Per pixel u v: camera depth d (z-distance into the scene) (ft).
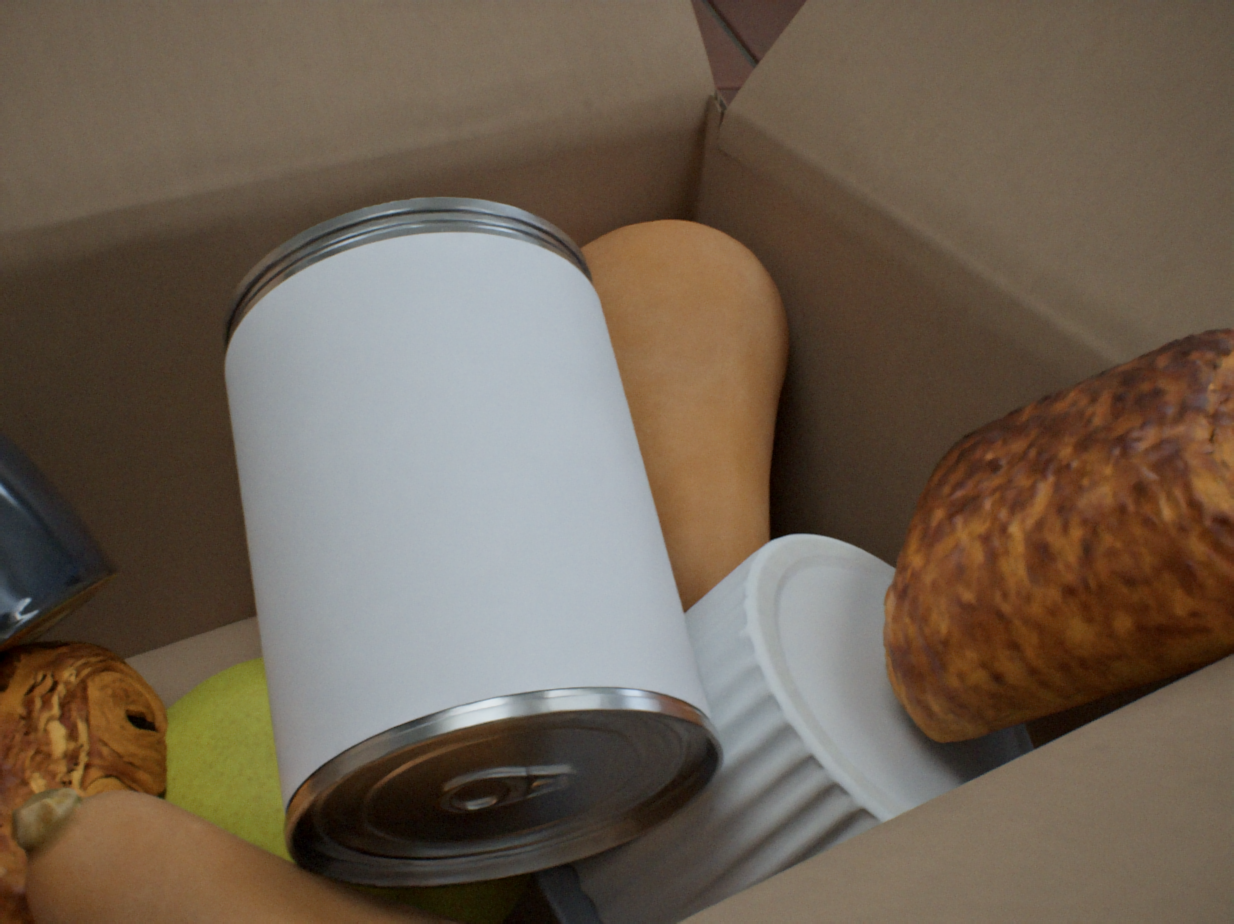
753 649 1.142
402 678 0.991
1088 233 1.363
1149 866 0.769
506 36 1.528
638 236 1.543
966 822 0.868
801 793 1.115
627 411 1.180
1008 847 0.825
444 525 1.030
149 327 1.421
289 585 1.065
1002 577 1.090
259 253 1.442
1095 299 1.339
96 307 1.384
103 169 1.351
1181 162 1.342
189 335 1.446
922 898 0.792
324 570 1.045
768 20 2.962
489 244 1.146
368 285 1.118
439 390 1.076
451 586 1.010
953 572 1.114
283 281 1.149
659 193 1.654
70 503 1.263
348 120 1.450
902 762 1.162
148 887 0.989
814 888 0.833
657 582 1.081
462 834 1.140
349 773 0.984
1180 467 1.038
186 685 1.570
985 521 1.122
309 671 1.031
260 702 1.221
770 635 1.155
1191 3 1.390
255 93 1.415
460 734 1.002
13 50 1.331
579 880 1.221
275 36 1.430
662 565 1.103
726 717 1.145
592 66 1.565
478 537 1.026
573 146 1.567
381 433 1.066
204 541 1.570
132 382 1.440
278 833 1.172
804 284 1.588
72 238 1.345
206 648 1.610
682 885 1.174
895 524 1.571
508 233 1.162
